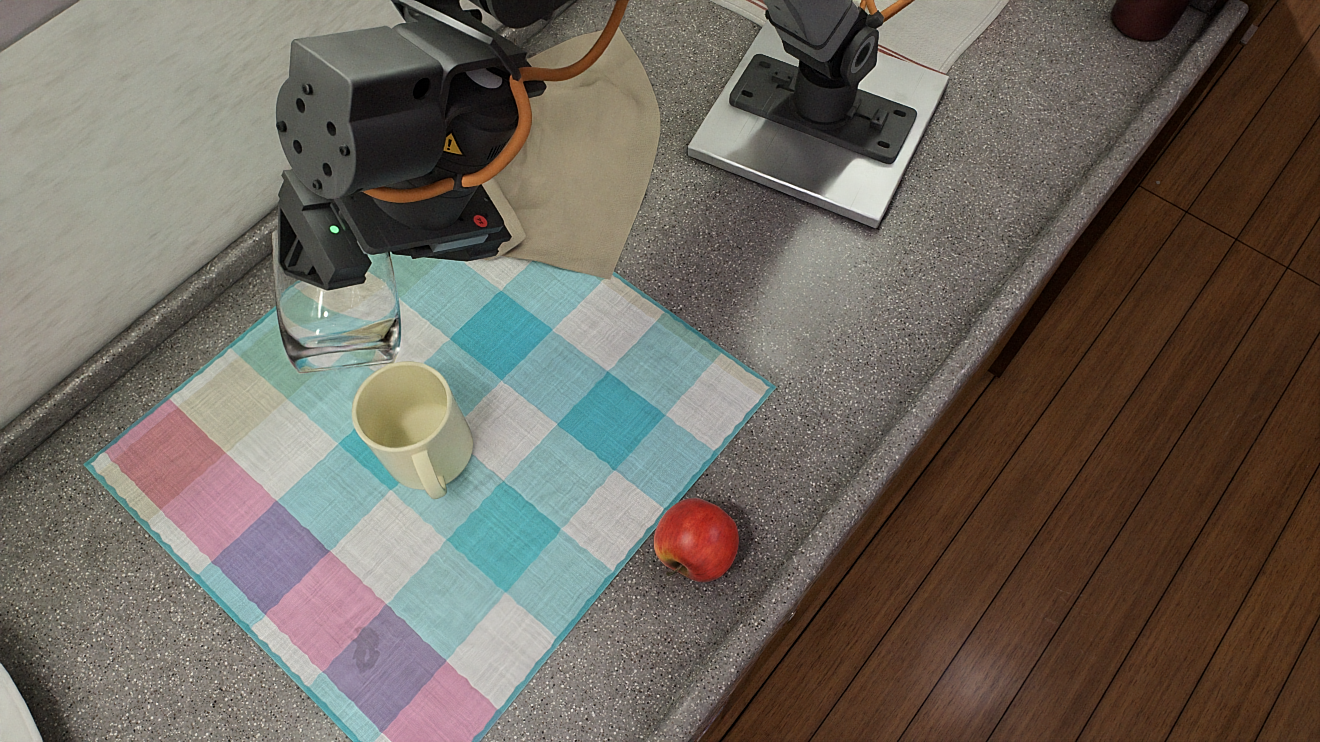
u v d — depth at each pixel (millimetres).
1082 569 1709
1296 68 2248
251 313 907
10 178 695
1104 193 934
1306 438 1819
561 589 781
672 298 909
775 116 976
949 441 1826
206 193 848
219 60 777
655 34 1067
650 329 892
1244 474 1787
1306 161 2122
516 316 901
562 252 929
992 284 911
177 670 757
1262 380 1876
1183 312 1949
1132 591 1690
